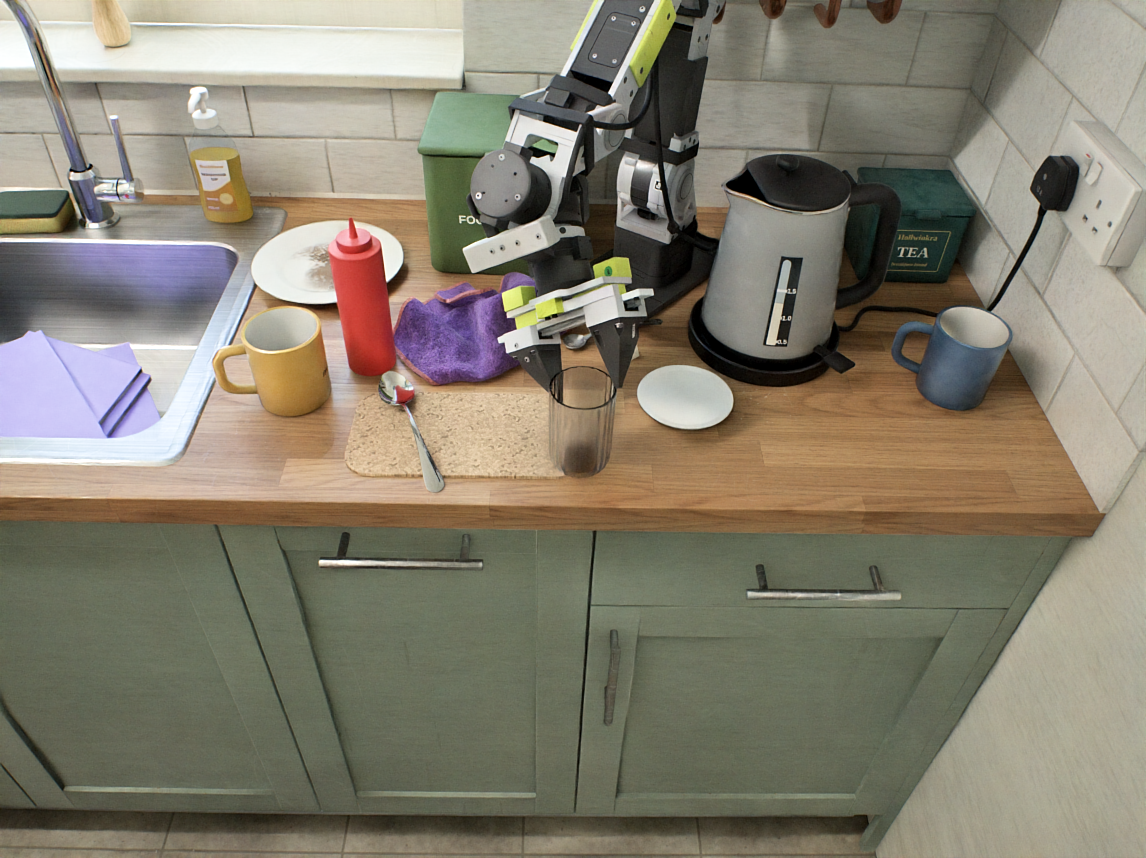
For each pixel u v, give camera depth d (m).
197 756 1.322
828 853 1.562
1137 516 0.882
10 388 1.157
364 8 1.304
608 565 1.010
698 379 1.051
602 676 1.166
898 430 1.011
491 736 1.286
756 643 1.133
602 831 1.578
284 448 0.958
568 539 0.979
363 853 1.536
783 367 1.051
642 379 1.045
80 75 1.195
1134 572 0.885
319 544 0.982
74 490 0.905
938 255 1.193
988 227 1.183
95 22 1.219
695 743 1.306
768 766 1.357
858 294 1.084
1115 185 0.856
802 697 1.222
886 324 1.155
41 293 1.283
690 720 1.261
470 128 1.119
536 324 0.930
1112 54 0.917
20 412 1.138
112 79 1.200
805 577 1.029
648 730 1.278
